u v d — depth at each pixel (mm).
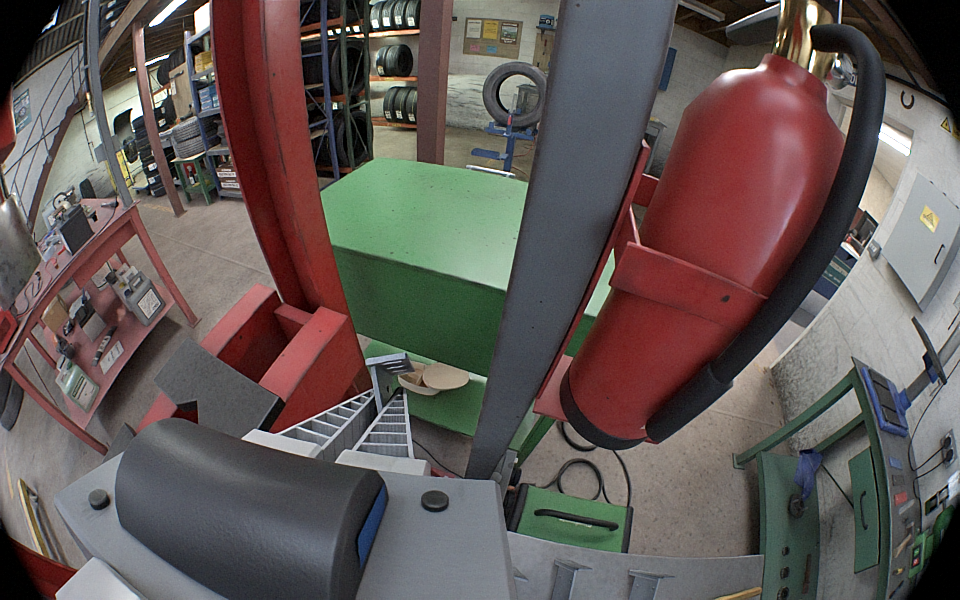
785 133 69
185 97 2185
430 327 674
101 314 1144
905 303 458
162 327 1407
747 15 1157
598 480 1139
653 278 125
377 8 2801
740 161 89
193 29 1990
